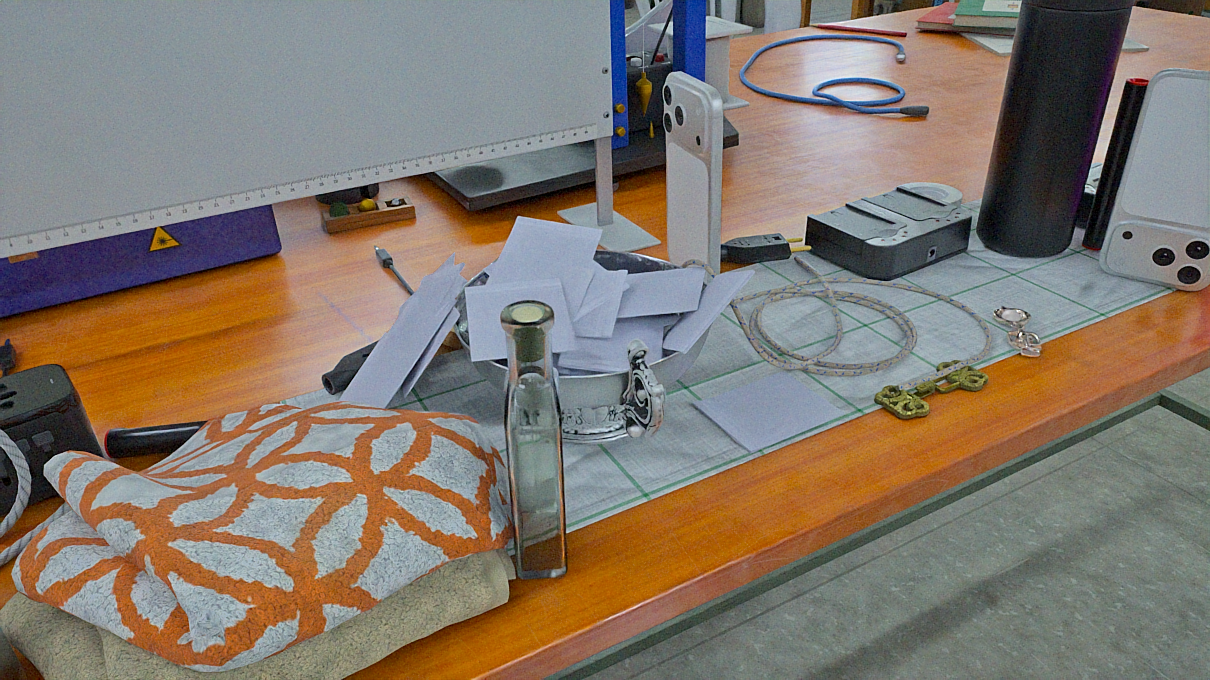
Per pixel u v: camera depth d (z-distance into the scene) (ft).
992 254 2.262
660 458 1.584
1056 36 1.961
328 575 1.120
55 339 2.036
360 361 1.811
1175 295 2.052
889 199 2.362
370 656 1.177
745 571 1.387
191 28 1.765
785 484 1.517
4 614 1.248
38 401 1.492
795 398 1.725
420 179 2.883
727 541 1.402
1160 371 1.792
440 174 2.648
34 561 1.186
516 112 2.184
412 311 1.790
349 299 2.164
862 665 4.179
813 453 1.588
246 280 2.273
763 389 1.757
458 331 1.611
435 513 1.258
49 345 2.013
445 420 1.433
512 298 1.635
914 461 1.560
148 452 1.624
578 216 2.547
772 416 1.676
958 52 4.148
